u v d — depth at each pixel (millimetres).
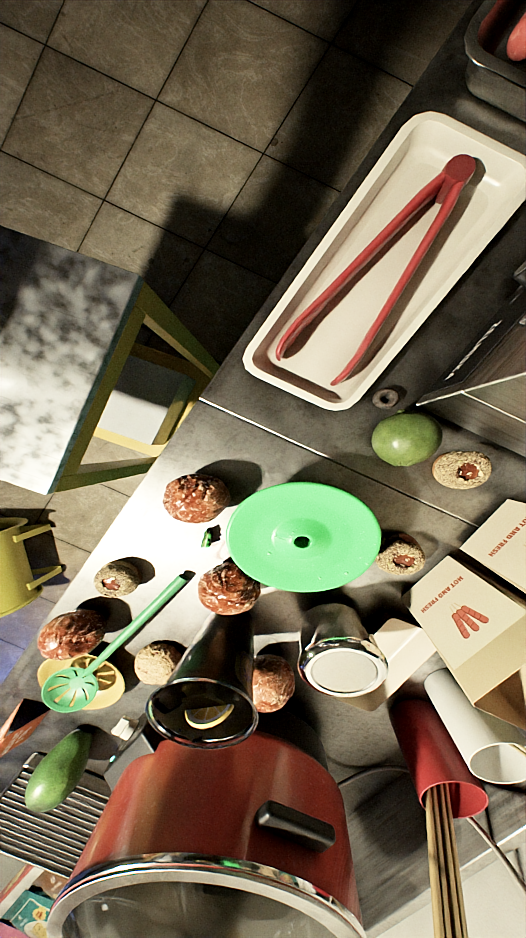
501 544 298
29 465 446
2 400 427
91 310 393
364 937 240
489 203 277
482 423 269
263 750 323
